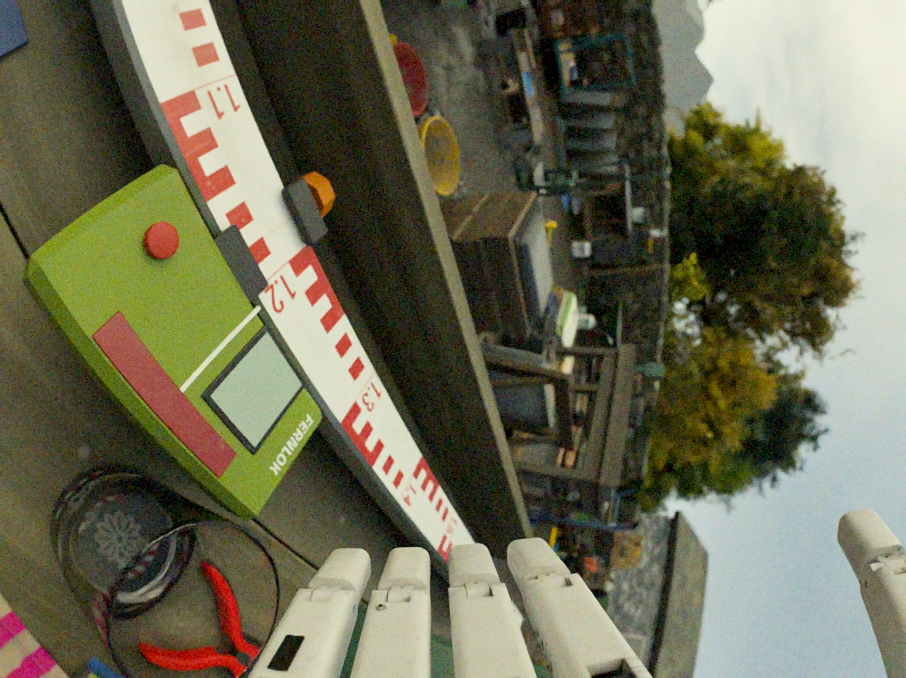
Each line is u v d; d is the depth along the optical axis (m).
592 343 7.451
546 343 3.347
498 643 0.070
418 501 0.339
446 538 0.390
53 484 0.125
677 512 12.467
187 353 0.140
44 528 0.116
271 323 0.200
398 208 0.258
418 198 0.248
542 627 0.078
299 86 0.217
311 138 0.241
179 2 0.118
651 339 7.678
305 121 0.234
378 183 0.250
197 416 0.144
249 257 0.175
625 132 5.334
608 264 6.873
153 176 0.121
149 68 0.117
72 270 0.096
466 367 0.342
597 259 6.512
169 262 0.130
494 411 0.390
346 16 0.178
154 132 0.134
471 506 0.536
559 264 4.833
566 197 5.038
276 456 0.183
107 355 0.109
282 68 0.210
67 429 0.135
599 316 6.948
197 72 0.138
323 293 0.232
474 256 1.734
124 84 0.120
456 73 2.145
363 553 0.124
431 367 0.358
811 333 16.482
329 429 0.255
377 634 0.074
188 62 0.133
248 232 0.181
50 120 0.108
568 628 0.073
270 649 0.065
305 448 0.290
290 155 0.255
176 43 0.124
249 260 0.175
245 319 0.165
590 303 7.515
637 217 5.660
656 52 4.399
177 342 0.136
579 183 5.374
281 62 0.208
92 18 0.107
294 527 0.278
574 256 5.471
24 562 0.102
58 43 0.096
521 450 3.063
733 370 13.058
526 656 0.066
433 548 0.369
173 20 0.119
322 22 0.184
